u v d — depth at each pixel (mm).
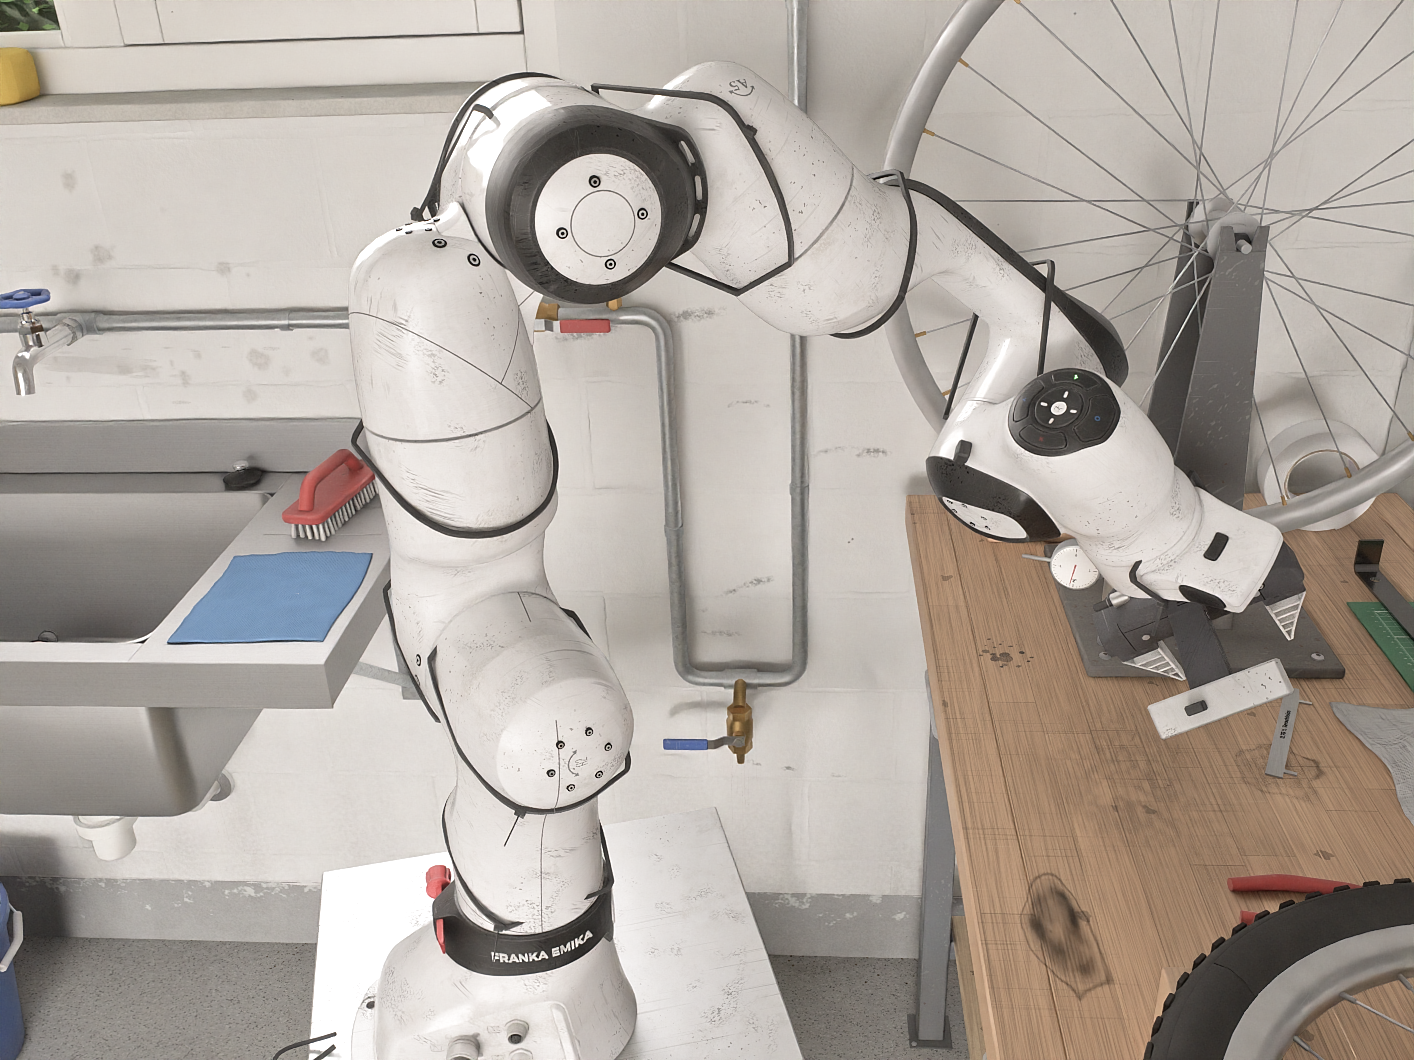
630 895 1148
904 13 1456
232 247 1635
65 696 1342
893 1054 1921
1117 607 987
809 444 1700
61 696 1343
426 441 742
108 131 1581
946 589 1400
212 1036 2000
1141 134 1496
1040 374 899
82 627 1817
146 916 2171
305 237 1622
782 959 2099
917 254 816
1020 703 1201
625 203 659
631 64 1501
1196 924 941
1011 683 1232
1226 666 871
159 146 1584
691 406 1689
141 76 1624
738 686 1804
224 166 1589
